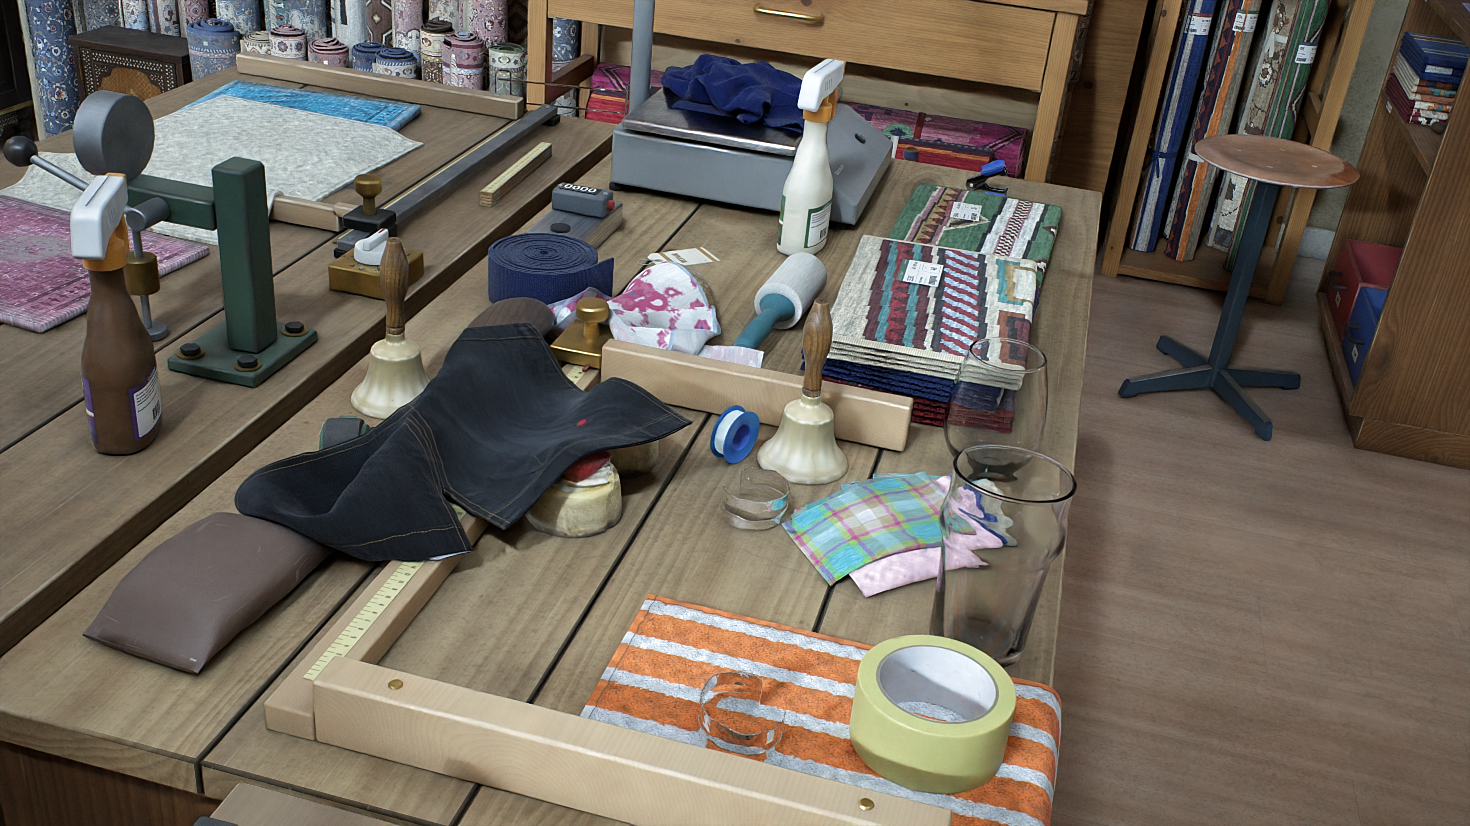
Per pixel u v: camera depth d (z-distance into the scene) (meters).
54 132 3.895
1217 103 3.839
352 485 1.053
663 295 1.450
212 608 0.954
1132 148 3.840
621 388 1.209
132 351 1.184
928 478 1.187
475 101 2.160
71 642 0.962
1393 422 3.147
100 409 1.187
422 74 3.585
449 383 1.194
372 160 1.917
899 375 1.342
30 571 1.060
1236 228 3.971
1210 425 3.237
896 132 3.346
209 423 1.275
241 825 0.777
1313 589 2.666
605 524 1.133
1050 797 0.917
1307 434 3.240
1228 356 3.329
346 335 1.456
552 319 1.398
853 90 3.488
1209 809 2.109
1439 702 2.392
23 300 1.439
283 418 1.339
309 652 0.940
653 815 0.847
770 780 0.829
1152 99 3.770
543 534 1.127
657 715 0.941
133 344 1.186
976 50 2.994
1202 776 2.173
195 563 0.983
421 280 1.596
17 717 0.898
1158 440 3.149
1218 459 3.094
